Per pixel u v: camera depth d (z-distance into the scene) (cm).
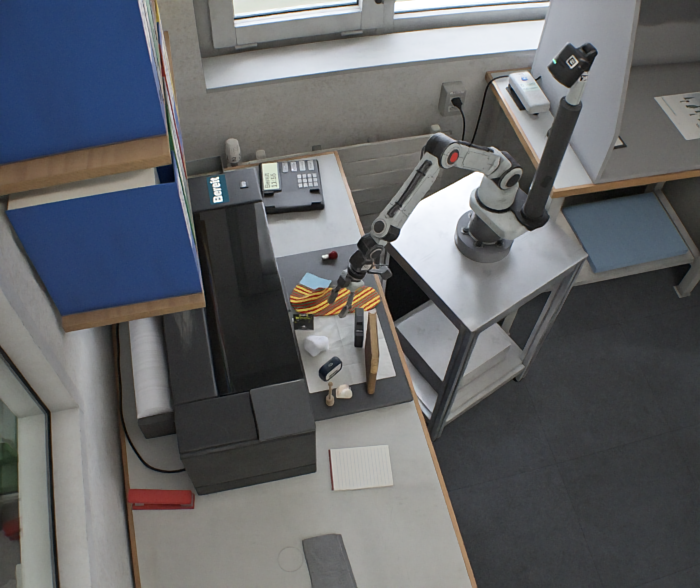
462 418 255.4
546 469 244.6
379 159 239.6
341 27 220.1
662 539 229.9
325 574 152.2
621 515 235.0
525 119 214.7
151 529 157.6
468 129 252.2
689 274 279.0
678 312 283.5
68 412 135.8
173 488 163.4
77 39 87.2
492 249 193.2
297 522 159.8
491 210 182.6
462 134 253.7
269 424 144.5
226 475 154.2
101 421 157.1
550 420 255.4
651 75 227.7
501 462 246.0
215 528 158.4
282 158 228.4
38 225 111.2
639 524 233.1
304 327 185.3
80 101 95.6
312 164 218.5
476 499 238.2
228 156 223.5
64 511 124.6
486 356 241.4
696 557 226.0
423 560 155.3
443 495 164.1
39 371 122.6
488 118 249.6
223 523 159.1
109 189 110.0
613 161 202.9
